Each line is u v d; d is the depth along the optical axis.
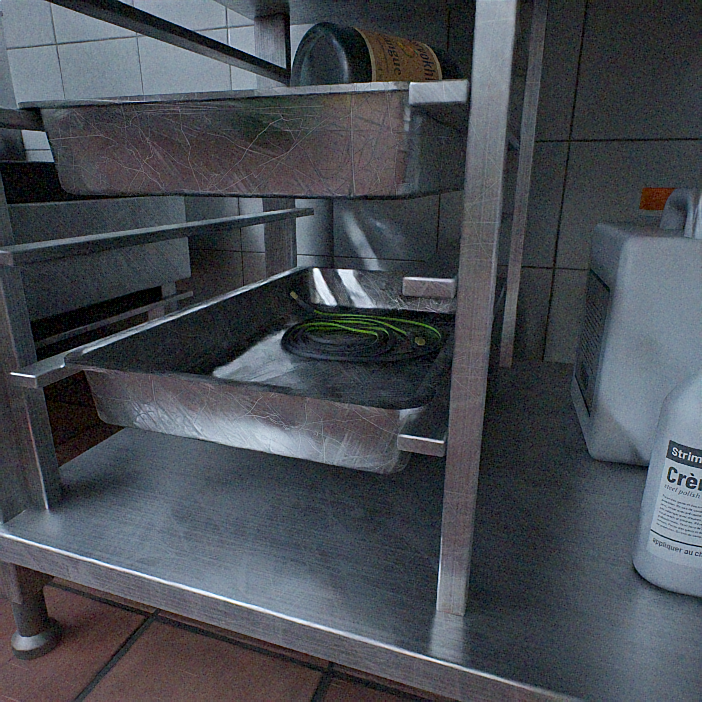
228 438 0.437
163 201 0.908
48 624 0.542
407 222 0.972
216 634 0.558
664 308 0.510
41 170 0.683
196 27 0.994
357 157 0.333
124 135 0.381
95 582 0.435
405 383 0.575
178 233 0.580
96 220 0.776
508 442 0.619
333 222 1.020
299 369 0.616
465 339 0.313
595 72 0.810
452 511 0.350
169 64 1.033
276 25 0.818
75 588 0.619
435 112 0.302
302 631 0.373
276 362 0.639
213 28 0.986
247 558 0.431
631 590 0.399
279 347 0.694
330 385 0.569
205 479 0.543
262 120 0.344
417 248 0.981
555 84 0.832
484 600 0.389
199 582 0.406
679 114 0.792
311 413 0.399
